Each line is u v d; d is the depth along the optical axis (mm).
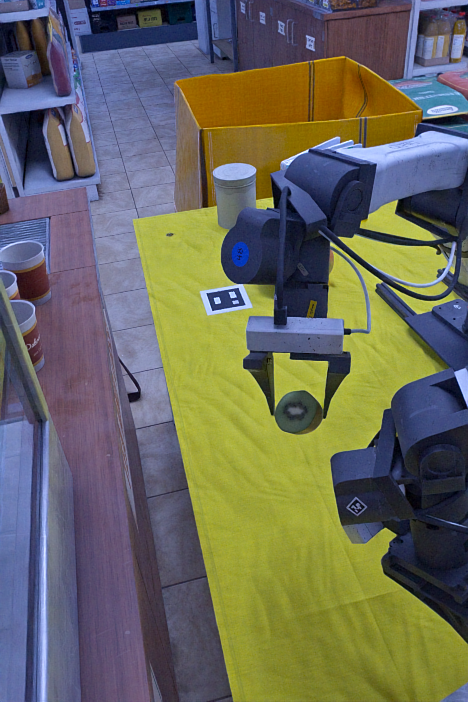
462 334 1040
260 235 537
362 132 1772
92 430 754
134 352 2358
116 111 5082
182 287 1289
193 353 1100
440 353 1012
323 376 1025
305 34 3636
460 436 461
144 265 1377
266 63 4528
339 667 643
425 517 513
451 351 1014
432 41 3553
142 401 2125
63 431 756
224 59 6375
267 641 670
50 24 3306
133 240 3135
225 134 1700
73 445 735
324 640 667
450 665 637
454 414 465
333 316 1165
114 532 630
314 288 598
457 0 3412
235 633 680
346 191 555
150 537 1432
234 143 1716
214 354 1094
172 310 1219
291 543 768
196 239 1464
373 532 613
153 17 8277
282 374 1036
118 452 721
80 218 1265
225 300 1236
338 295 1223
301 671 642
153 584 1174
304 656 655
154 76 5990
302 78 2315
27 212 1308
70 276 1070
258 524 795
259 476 859
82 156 3435
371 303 1192
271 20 4212
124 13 8402
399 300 1159
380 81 2028
